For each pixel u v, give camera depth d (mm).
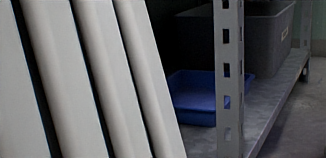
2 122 342
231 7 621
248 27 1171
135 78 543
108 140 494
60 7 413
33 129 370
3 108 343
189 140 830
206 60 1248
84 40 467
